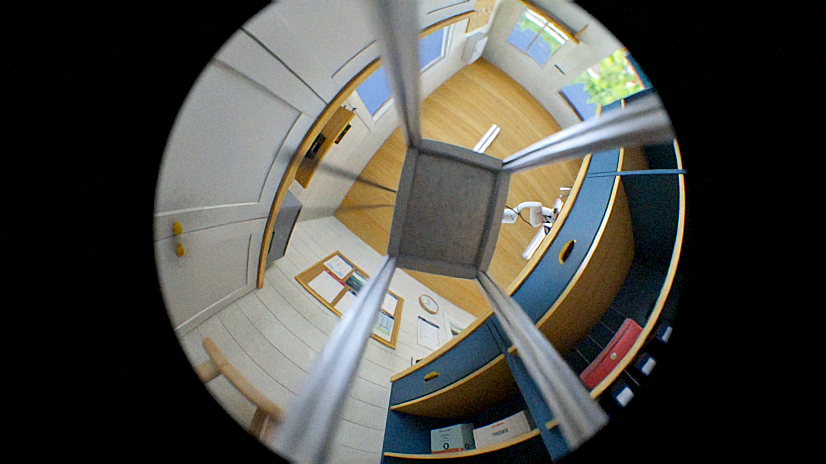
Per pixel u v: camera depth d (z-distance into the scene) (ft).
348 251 5.218
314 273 3.154
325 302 2.714
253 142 0.678
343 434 0.598
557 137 0.597
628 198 0.770
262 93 0.451
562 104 4.322
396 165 6.237
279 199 1.373
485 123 5.875
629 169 0.732
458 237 1.600
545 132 5.815
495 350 1.231
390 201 6.489
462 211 1.555
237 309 1.014
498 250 6.867
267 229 1.404
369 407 1.272
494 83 5.404
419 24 0.206
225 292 0.827
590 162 1.326
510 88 5.415
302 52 0.433
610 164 0.922
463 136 6.011
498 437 0.450
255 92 0.388
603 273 0.961
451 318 5.802
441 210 1.554
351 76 1.074
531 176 6.267
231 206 0.726
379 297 0.804
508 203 6.500
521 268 7.052
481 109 5.744
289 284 2.357
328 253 4.270
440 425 1.299
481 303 7.363
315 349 1.697
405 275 6.788
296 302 2.182
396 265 1.491
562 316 1.024
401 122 0.851
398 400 1.472
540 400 0.481
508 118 5.781
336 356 0.379
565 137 0.533
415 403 1.294
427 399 1.258
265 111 0.597
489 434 0.543
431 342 3.806
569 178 6.214
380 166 6.236
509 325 0.787
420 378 1.668
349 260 4.720
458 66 4.914
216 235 0.606
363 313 0.643
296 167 1.360
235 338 0.678
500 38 3.152
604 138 0.282
